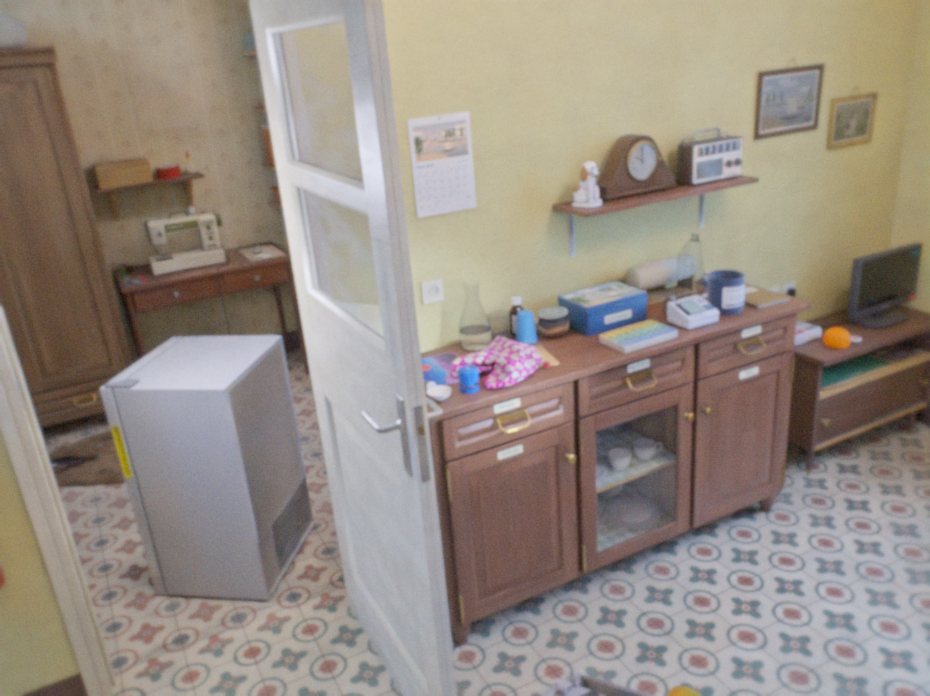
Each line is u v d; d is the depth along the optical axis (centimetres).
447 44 236.6
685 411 267.0
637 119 276.2
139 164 434.7
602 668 243.2
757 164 308.5
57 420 422.7
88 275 408.8
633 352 247.9
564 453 247.4
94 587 302.5
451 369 246.3
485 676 244.0
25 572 225.5
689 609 264.4
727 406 276.2
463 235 258.2
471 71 242.7
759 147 306.3
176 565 286.1
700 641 250.5
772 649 245.0
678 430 268.6
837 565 279.2
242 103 467.5
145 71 439.4
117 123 440.6
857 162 334.2
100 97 433.1
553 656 249.5
